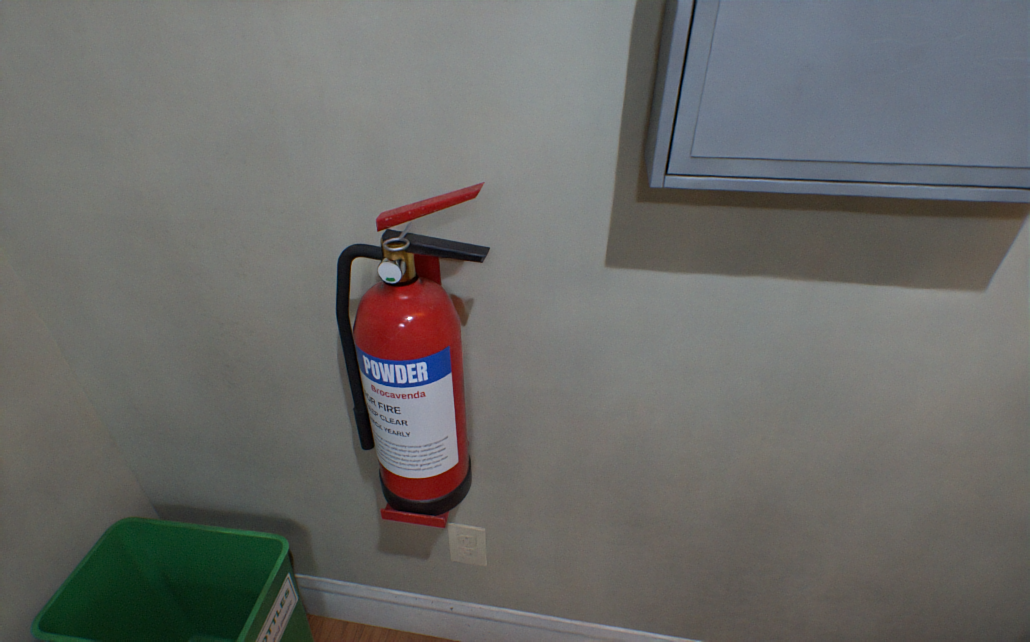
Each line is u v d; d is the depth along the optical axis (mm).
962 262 582
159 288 809
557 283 684
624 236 633
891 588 898
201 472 1064
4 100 678
